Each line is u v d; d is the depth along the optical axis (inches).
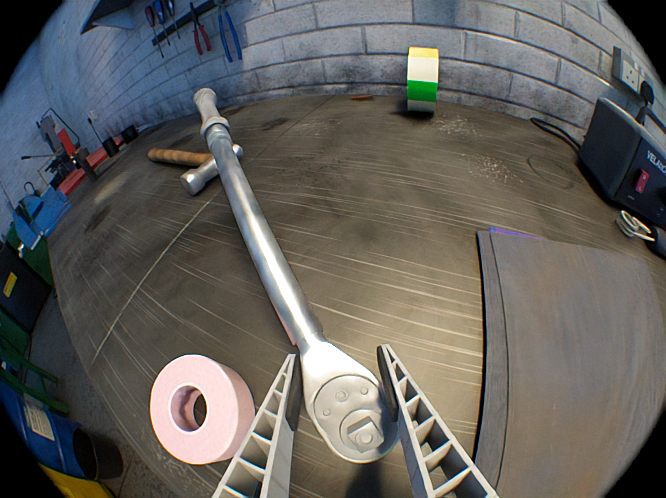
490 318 5.22
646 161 3.76
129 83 26.96
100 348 5.91
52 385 29.51
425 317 5.77
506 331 4.85
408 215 8.20
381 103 16.81
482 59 13.03
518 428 3.27
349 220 8.40
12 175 33.00
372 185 9.57
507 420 3.48
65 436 14.98
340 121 14.81
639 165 4.28
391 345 5.44
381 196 9.05
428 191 8.94
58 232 14.18
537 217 7.34
